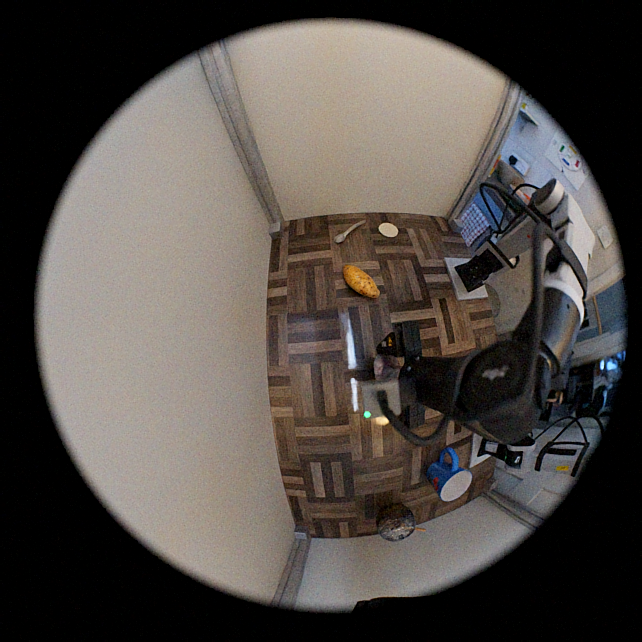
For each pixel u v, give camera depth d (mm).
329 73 88
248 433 242
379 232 482
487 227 544
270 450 300
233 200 257
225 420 194
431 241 468
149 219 89
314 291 436
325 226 499
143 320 96
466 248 458
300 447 329
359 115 195
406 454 306
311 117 199
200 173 147
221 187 210
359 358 384
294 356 393
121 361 64
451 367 117
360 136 252
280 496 254
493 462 243
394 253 458
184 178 120
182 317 153
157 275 114
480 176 259
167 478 58
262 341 384
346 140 264
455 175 315
